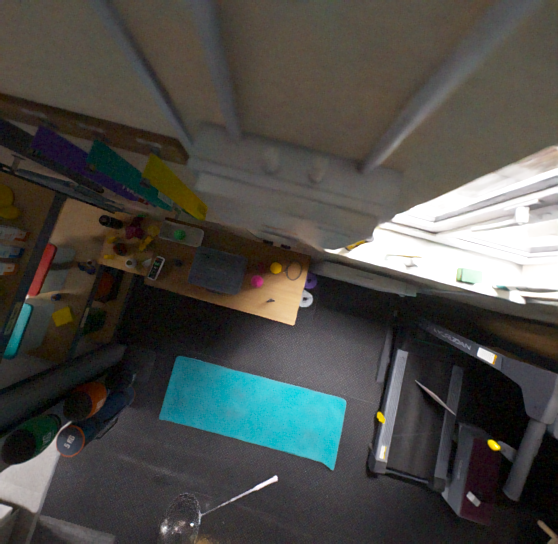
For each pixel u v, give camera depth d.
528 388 0.835
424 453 1.628
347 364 1.831
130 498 1.718
